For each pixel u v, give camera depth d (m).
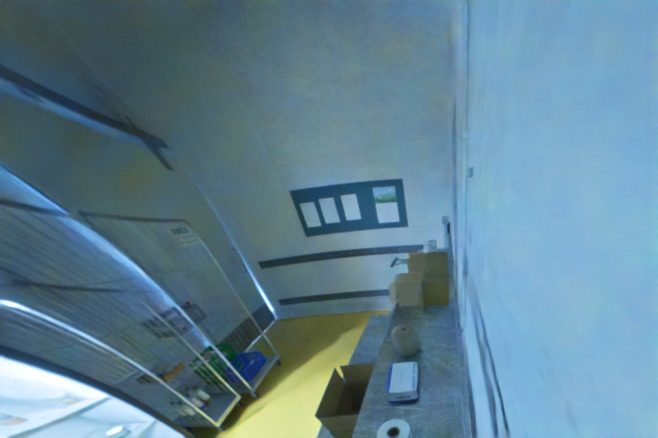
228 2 1.654
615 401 0.123
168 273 2.023
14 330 1.414
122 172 1.805
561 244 0.168
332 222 2.772
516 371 0.327
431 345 0.676
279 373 2.738
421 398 0.532
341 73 1.806
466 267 1.134
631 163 0.089
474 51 0.475
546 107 0.158
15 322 1.419
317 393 2.487
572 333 0.166
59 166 1.592
